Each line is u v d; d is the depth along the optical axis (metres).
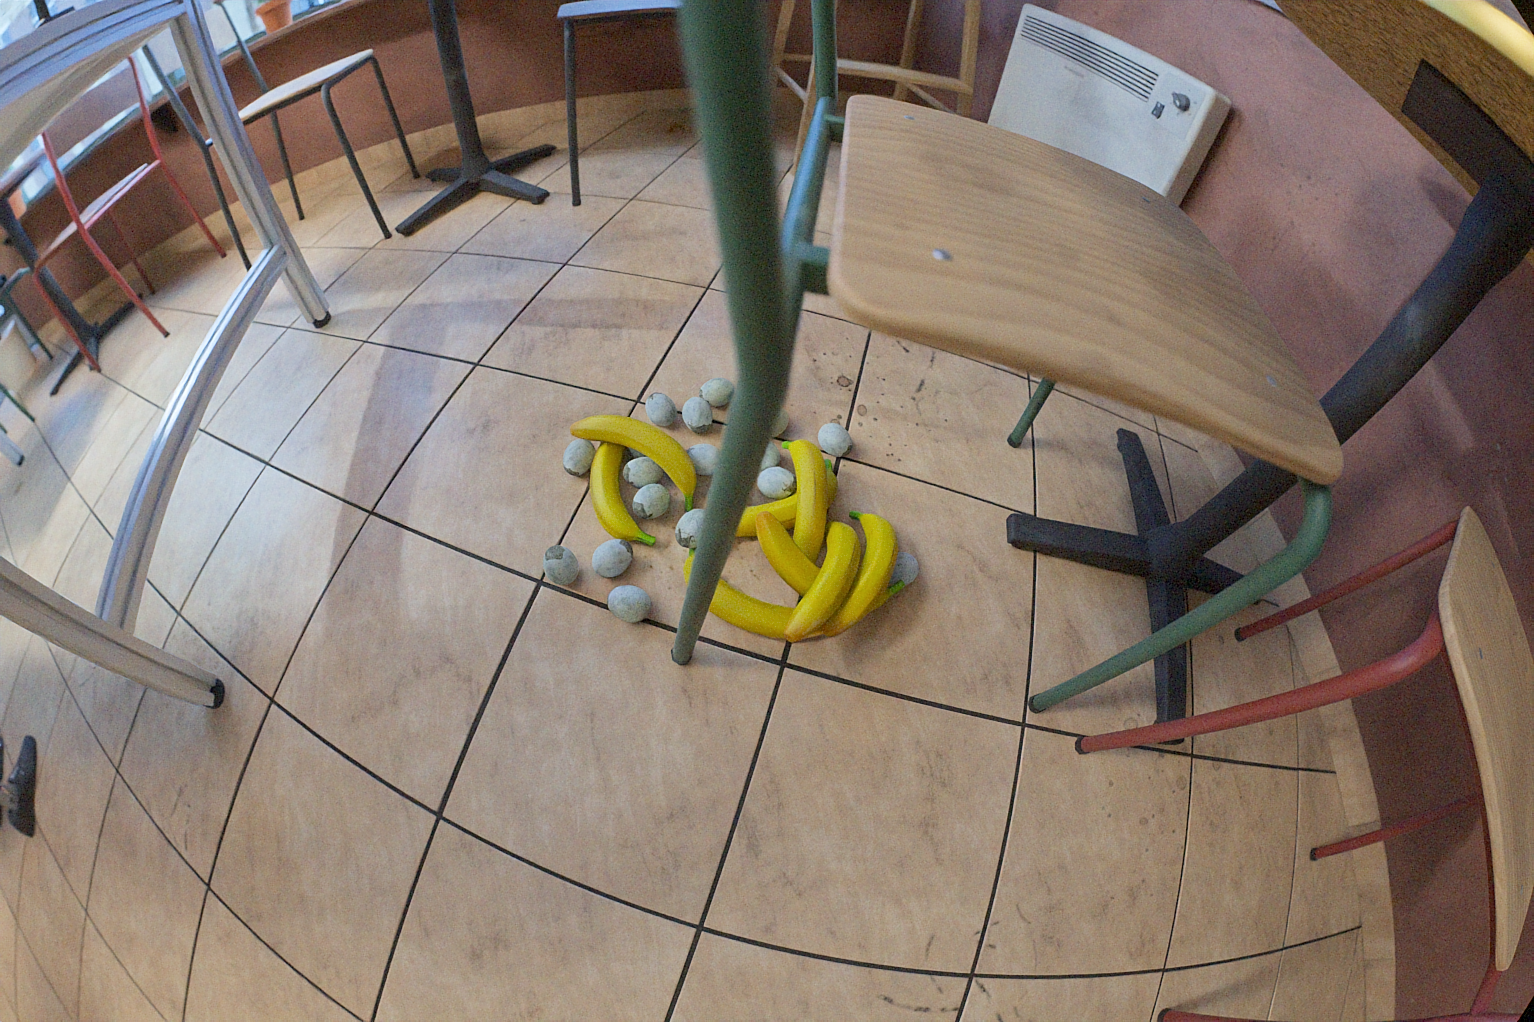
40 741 0.306
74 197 0.627
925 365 0.836
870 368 0.820
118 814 0.321
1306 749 0.504
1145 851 0.455
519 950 0.387
